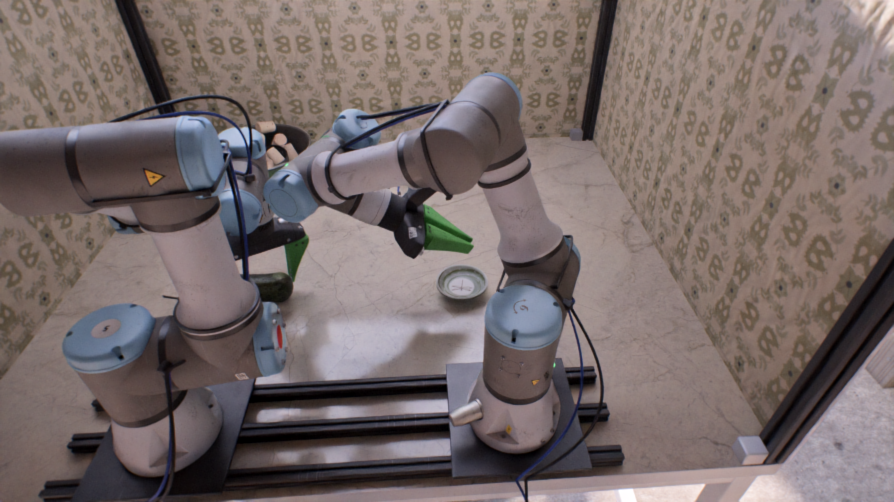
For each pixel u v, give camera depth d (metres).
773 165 0.676
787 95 0.644
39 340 0.850
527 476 0.667
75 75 0.985
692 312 0.900
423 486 0.657
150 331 0.568
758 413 0.731
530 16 1.227
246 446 0.701
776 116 0.666
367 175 0.551
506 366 0.588
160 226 0.465
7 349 0.802
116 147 0.427
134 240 1.064
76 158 0.421
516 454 0.663
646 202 1.080
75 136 0.428
